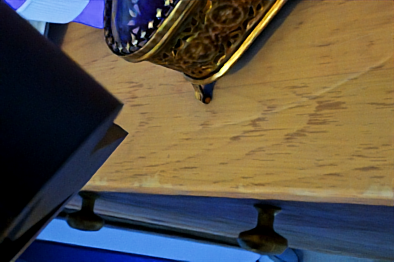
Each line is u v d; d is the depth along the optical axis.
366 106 0.314
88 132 0.059
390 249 0.927
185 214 0.901
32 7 0.446
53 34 0.546
